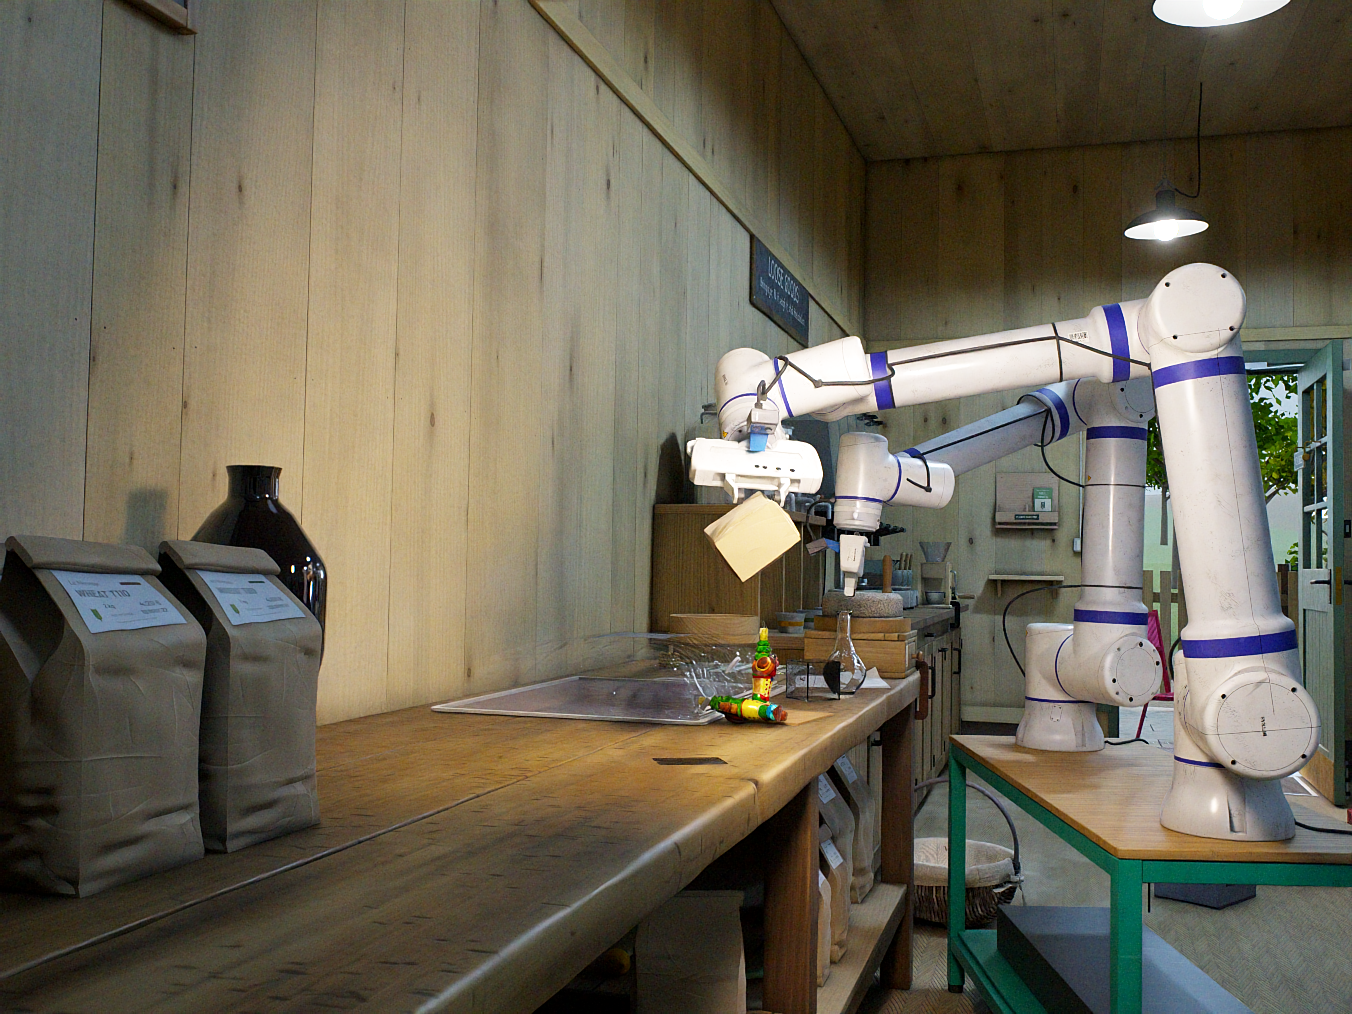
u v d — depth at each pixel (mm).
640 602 3562
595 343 3220
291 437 1966
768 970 1952
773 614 3874
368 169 2178
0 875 1000
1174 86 6073
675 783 1544
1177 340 1893
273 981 798
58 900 976
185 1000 763
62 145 1518
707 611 3605
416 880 1056
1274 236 6767
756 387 2045
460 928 921
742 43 4645
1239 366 1907
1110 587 2825
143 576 1130
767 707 2100
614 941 1071
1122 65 5785
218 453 1798
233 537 1564
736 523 1813
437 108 2414
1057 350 2093
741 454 1968
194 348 1748
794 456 1981
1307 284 6709
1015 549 7076
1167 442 1944
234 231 1830
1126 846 1934
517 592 2770
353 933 904
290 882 1042
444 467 2446
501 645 2693
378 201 2210
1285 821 2003
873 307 7368
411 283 2320
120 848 1024
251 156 1868
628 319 3459
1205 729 1857
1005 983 2754
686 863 1268
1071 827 2165
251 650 1173
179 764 1081
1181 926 3765
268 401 1909
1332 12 5158
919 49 5592
